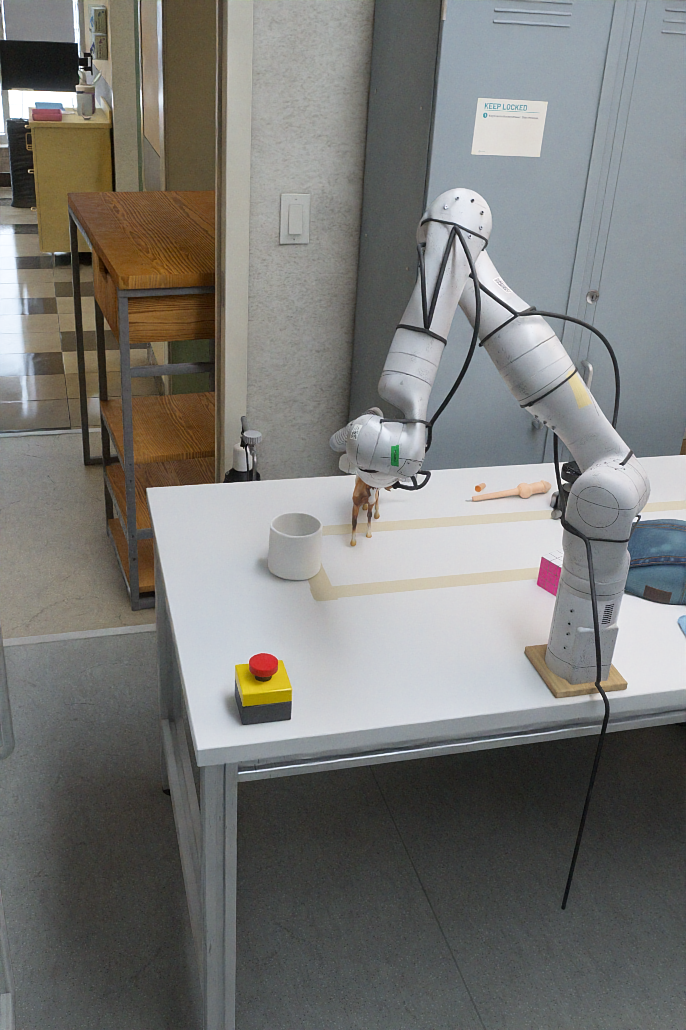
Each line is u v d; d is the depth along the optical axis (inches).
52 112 237.59
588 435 55.73
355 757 56.55
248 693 53.94
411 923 80.06
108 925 78.26
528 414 91.26
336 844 87.00
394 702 57.31
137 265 102.12
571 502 55.08
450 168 79.04
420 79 78.85
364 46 89.44
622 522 53.80
